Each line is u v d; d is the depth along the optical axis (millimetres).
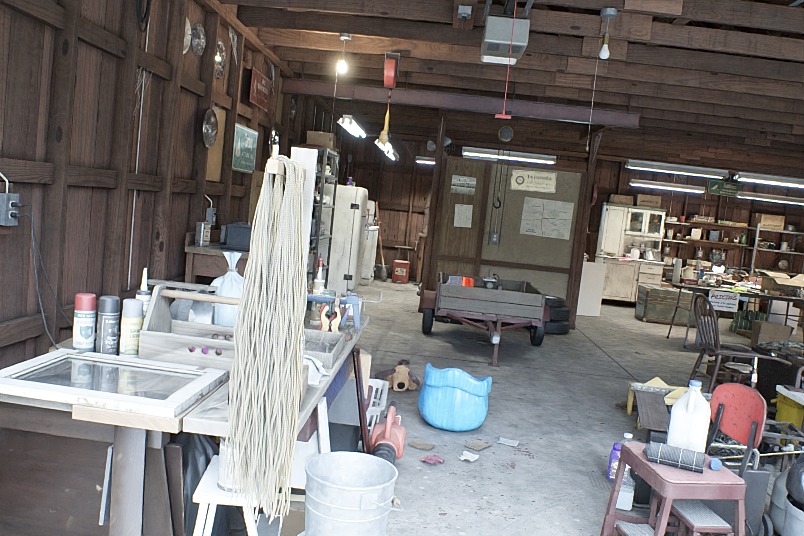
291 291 1462
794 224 11948
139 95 3811
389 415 3217
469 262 8539
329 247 8375
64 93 2930
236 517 2709
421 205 12302
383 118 10689
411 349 6347
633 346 7769
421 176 12253
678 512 2444
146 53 3733
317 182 9136
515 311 6517
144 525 2040
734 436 2498
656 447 2414
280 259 1461
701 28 4492
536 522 2951
